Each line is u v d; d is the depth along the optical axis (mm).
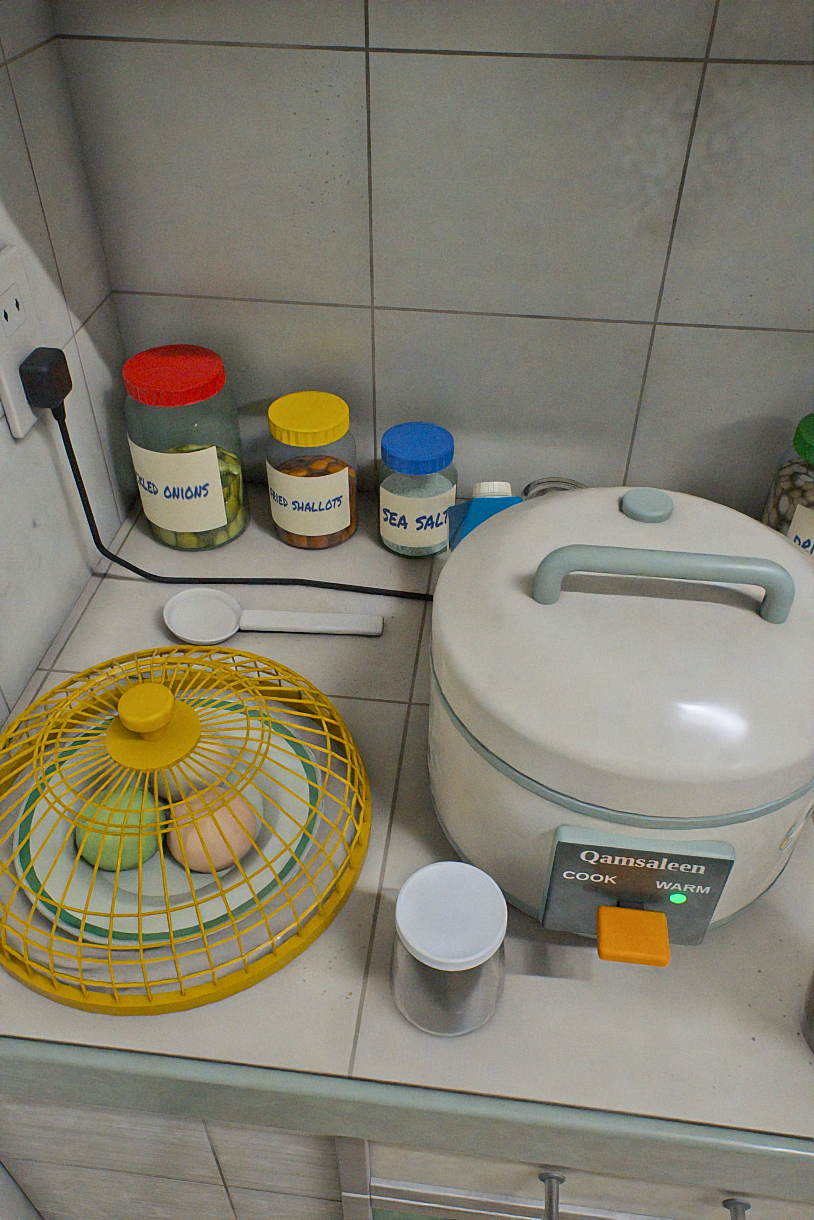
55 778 672
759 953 596
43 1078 561
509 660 507
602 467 925
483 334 848
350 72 723
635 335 833
